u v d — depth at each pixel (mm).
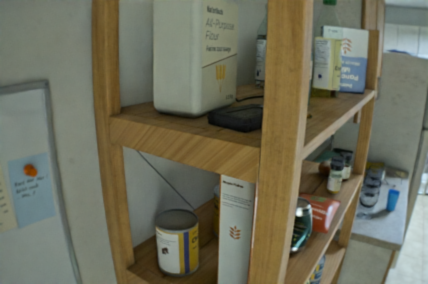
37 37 440
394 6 3651
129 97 637
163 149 466
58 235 528
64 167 533
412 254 2397
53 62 476
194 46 469
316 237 749
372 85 1046
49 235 510
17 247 455
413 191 1943
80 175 566
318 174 1146
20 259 461
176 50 480
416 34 3374
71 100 522
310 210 666
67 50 493
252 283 430
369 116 1078
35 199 478
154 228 778
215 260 665
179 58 481
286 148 354
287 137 350
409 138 1894
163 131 457
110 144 542
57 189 511
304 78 332
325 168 1098
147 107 599
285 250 397
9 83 416
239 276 520
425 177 3449
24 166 453
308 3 309
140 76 651
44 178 489
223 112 465
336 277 1295
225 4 510
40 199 487
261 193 387
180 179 835
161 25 483
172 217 628
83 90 539
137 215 718
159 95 519
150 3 628
